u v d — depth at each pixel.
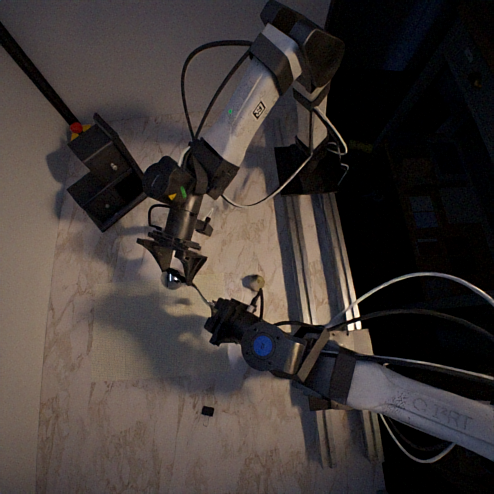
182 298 0.647
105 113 0.774
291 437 0.562
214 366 0.604
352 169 1.534
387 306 1.370
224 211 0.711
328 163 0.697
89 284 0.659
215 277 0.661
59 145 0.723
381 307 1.369
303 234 0.648
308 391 0.281
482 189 1.313
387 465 1.169
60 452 0.555
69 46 0.565
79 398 0.586
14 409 0.511
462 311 1.359
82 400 0.585
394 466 1.167
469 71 0.826
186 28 0.564
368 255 1.448
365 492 0.531
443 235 1.264
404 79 1.821
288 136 0.779
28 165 0.602
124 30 0.551
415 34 1.566
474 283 1.196
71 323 0.633
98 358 0.610
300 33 0.256
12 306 0.535
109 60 0.615
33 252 0.607
